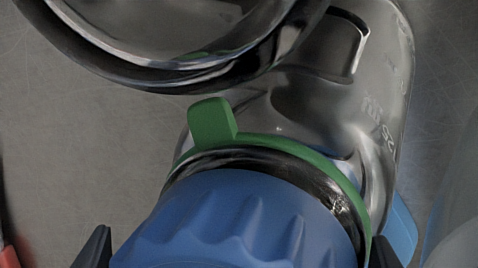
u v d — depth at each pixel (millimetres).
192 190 146
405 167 273
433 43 243
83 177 335
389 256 149
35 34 298
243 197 140
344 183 155
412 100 257
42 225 364
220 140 159
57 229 361
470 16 234
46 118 322
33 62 307
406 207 282
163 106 296
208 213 136
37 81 312
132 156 317
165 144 307
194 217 134
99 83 301
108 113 308
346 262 145
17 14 295
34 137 331
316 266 134
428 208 280
